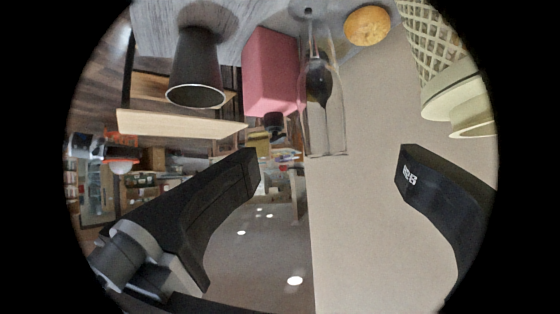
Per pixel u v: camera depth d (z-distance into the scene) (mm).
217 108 1611
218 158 3326
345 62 413
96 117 2625
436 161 81
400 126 310
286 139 2921
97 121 2796
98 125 2988
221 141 5517
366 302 376
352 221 416
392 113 322
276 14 262
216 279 2446
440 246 252
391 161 329
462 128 117
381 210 350
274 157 3673
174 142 5083
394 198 325
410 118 294
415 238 289
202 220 85
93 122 2803
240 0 231
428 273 265
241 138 5327
